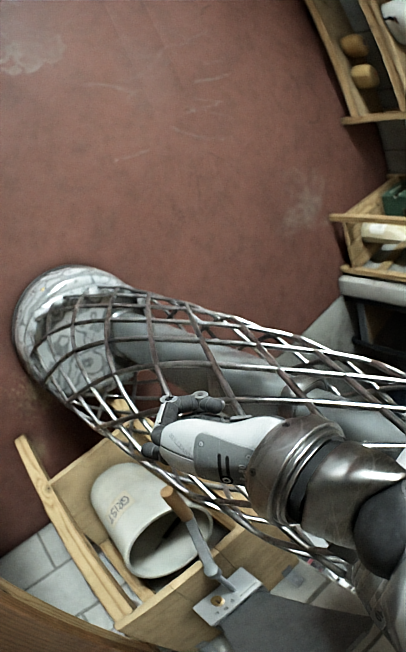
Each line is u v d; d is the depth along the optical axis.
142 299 1.060
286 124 1.527
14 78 0.828
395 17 1.035
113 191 1.136
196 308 0.728
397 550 0.111
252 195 1.490
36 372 0.893
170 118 1.186
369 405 0.366
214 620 0.535
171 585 0.534
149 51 1.057
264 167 1.498
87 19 0.882
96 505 0.902
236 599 0.564
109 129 1.068
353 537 0.149
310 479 0.155
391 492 0.130
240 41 1.265
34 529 1.191
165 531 0.955
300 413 0.515
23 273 1.024
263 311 1.670
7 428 1.078
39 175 0.978
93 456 0.934
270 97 1.435
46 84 0.896
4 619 0.316
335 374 0.439
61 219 1.057
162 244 1.291
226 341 0.561
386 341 2.603
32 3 0.745
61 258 1.087
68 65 0.914
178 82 1.162
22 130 0.903
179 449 0.221
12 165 0.919
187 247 1.356
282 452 0.166
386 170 2.183
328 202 1.817
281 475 0.163
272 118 1.468
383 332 2.533
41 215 1.016
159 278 1.314
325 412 0.484
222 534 0.992
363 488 0.139
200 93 1.228
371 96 1.749
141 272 1.267
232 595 0.575
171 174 1.246
